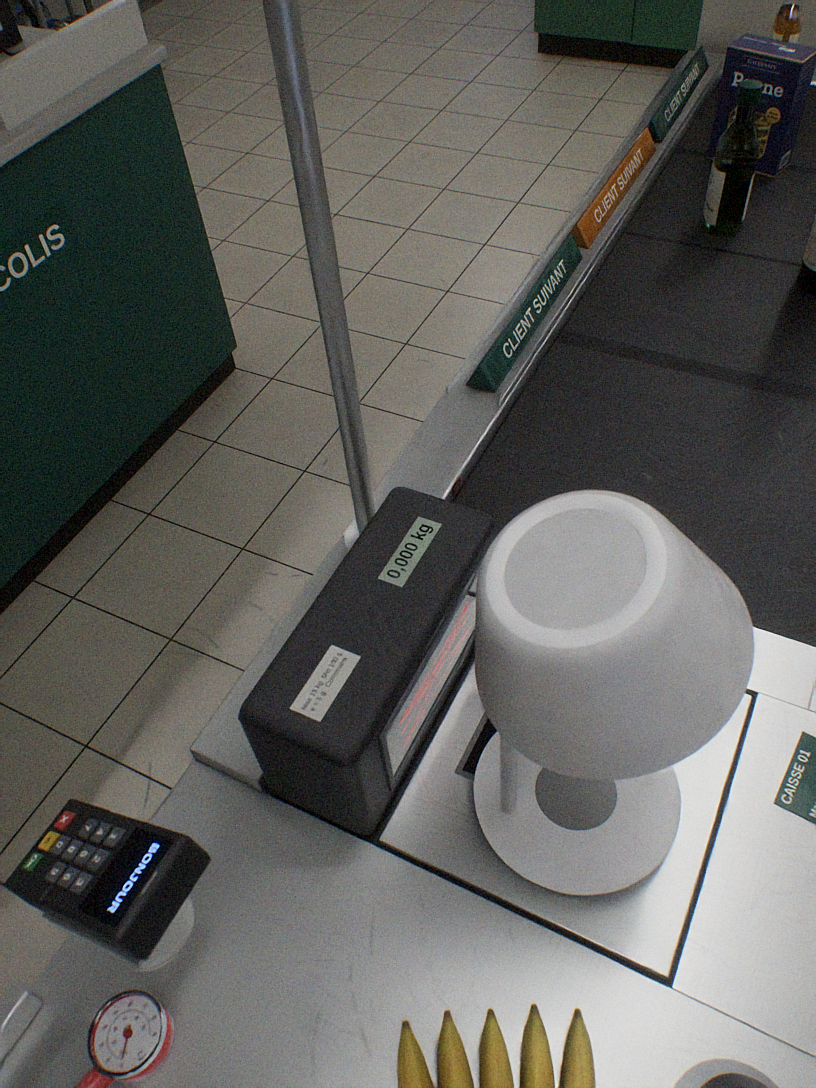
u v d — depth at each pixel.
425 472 1.090
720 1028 0.693
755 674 0.896
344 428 0.879
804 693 0.878
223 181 3.467
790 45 1.423
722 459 1.096
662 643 0.520
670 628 0.520
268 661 0.925
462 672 0.948
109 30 1.874
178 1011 0.730
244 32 4.485
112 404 2.202
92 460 2.199
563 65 3.945
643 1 3.651
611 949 0.737
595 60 3.955
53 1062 0.712
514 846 0.782
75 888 0.642
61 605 2.129
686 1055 0.683
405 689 0.766
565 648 0.521
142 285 2.168
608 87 3.766
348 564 0.834
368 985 0.732
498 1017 0.710
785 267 1.351
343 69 4.092
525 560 0.568
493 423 1.144
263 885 0.793
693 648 0.535
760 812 0.803
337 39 4.335
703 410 1.156
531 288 1.290
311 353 2.706
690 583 0.533
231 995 0.735
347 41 4.309
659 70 3.839
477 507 1.073
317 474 2.359
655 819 0.788
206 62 4.265
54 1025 0.730
